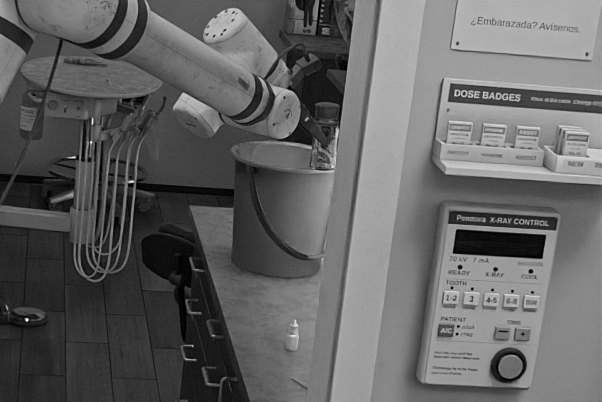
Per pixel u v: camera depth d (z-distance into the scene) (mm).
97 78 5517
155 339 5278
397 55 1926
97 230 6026
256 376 2759
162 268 4138
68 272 5880
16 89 6941
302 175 3269
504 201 2024
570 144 1949
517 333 2045
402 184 1992
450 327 2025
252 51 2944
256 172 3284
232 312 3084
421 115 1968
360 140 1963
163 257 4121
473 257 2003
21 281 5716
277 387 2720
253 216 3317
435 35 1938
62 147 7058
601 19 1969
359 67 1978
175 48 2547
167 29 2532
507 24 1948
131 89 5396
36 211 5719
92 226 5748
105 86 5394
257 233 3323
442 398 2097
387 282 2031
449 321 2026
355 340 2037
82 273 5640
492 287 2021
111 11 2383
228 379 2976
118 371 4955
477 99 1967
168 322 5459
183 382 3930
